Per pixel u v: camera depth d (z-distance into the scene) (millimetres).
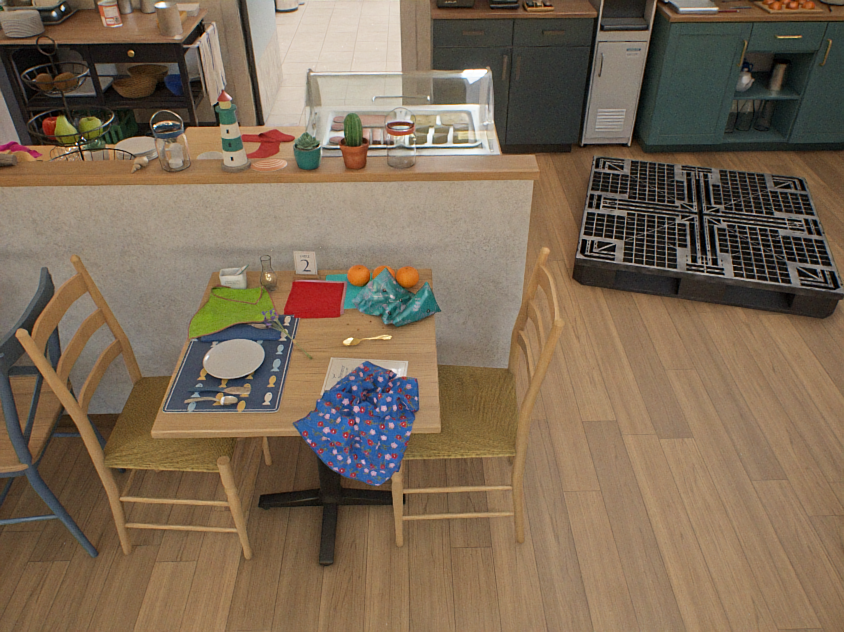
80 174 2109
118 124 4708
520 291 2407
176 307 2408
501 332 2515
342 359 1914
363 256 2303
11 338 1795
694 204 3827
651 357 3057
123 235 2231
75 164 2163
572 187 4311
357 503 2408
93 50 3904
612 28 4263
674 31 4154
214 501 2112
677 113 4468
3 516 2404
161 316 2430
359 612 2129
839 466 2576
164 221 2204
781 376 2960
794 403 2833
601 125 4646
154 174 2109
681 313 3305
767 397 2861
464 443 2066
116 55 3924
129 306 2400
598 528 2365
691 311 3318
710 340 3148
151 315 2426
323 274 2241
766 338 3159
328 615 2121
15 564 2259
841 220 3992
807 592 2180
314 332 2009
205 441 2072
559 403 2834
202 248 2268
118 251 2266
